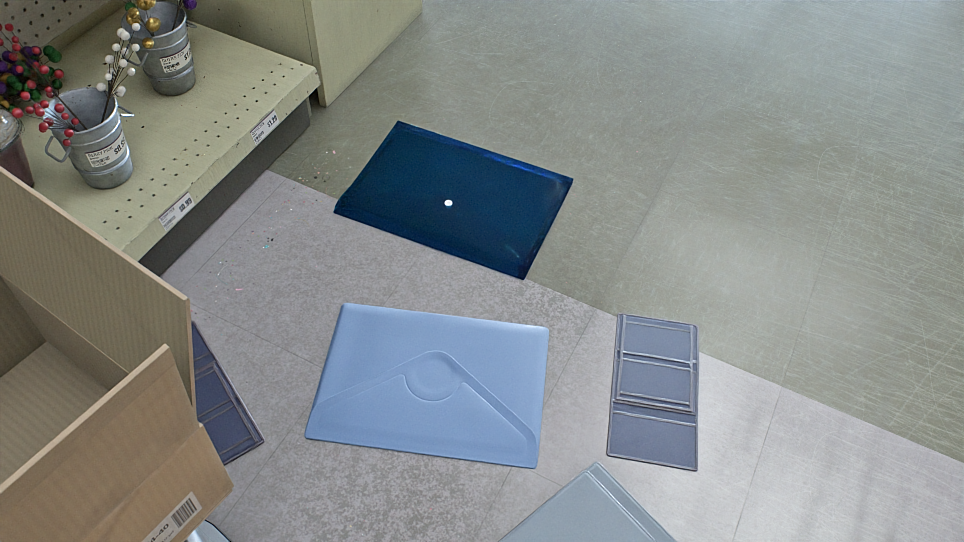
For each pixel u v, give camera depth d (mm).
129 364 648
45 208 607
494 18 1793
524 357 1229
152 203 1209
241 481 1097
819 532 1074
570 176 1486
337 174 1472
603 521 1040
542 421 1167
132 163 1261
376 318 1268
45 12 1378
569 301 1305
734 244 1392
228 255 1345
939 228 1429
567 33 1765
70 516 537
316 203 1425
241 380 1196
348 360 1218
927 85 1685
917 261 1379
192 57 1364
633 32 1774
